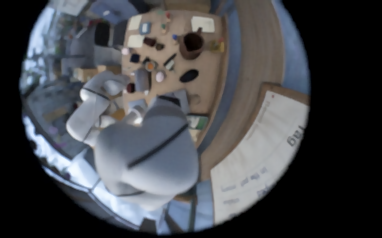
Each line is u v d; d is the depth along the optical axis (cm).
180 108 11.0
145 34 44.2
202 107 49.1
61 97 83.0
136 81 44.5
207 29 33.8
